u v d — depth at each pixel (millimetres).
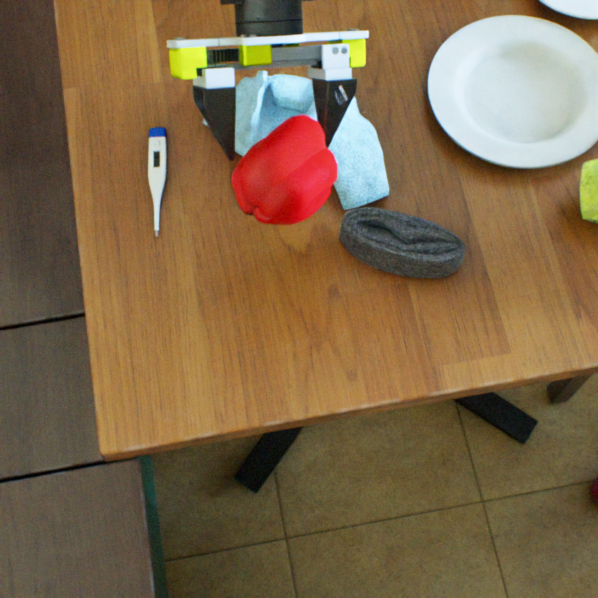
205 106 701
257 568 1484
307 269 878
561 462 1544
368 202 891
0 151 1291
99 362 845
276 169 699
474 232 891
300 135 714
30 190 1265
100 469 1108
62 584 1056
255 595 1467
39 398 1145
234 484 1539
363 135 898
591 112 923
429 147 930
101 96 962
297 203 706
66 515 1087
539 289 866
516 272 873
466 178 915
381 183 894
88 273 881
